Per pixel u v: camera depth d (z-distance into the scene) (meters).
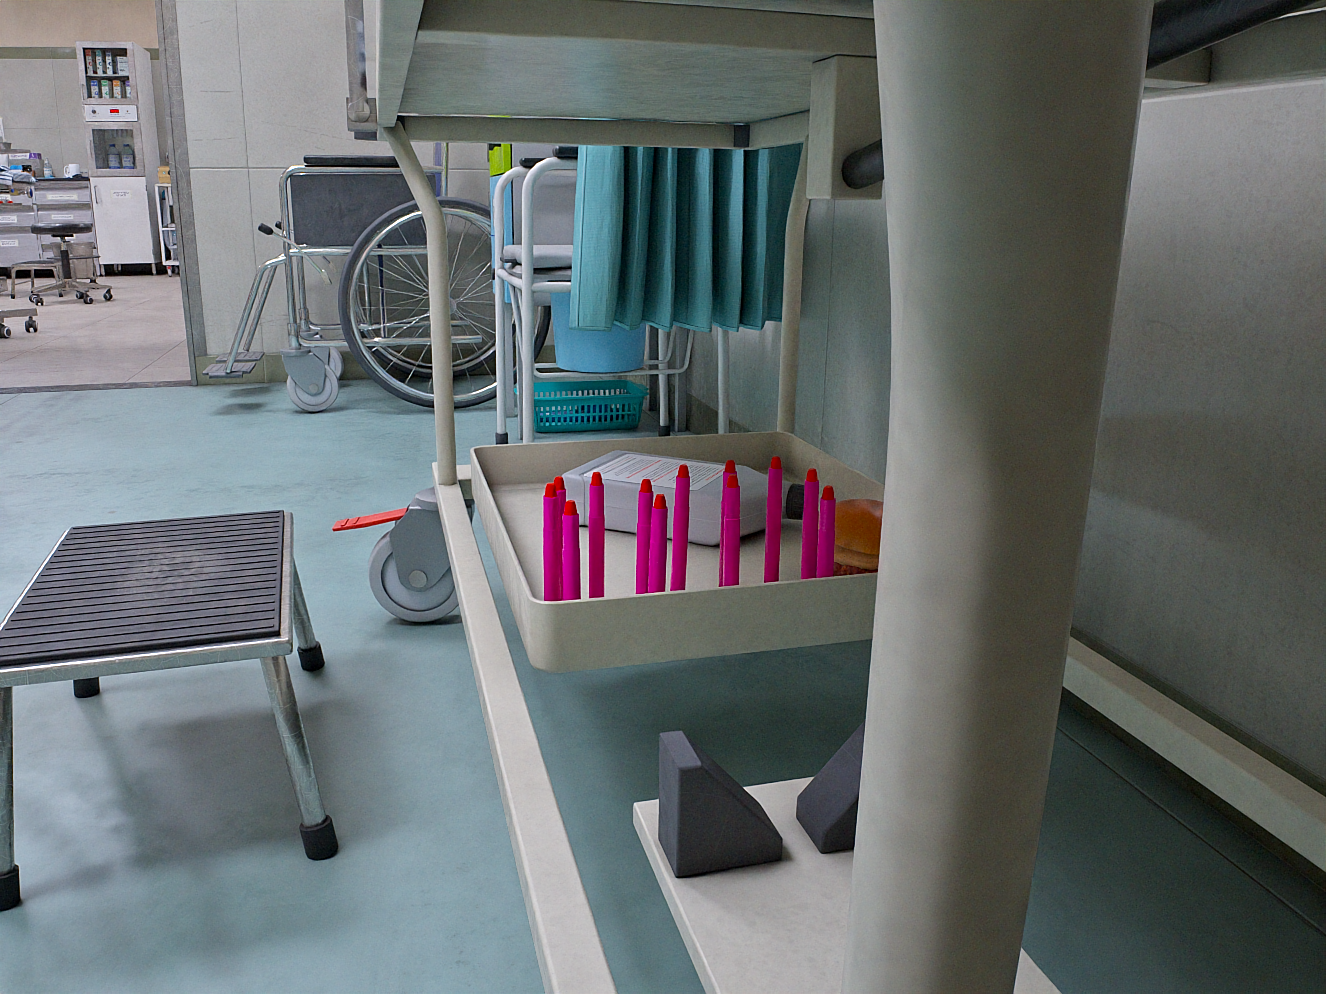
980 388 0.108
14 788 0.998
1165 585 1.039
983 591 0.116
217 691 1.216
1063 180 0.090
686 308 1.880
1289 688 0.892
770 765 1.072
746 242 1.847
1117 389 1.092
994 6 0.079
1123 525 1.097
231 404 2.983
